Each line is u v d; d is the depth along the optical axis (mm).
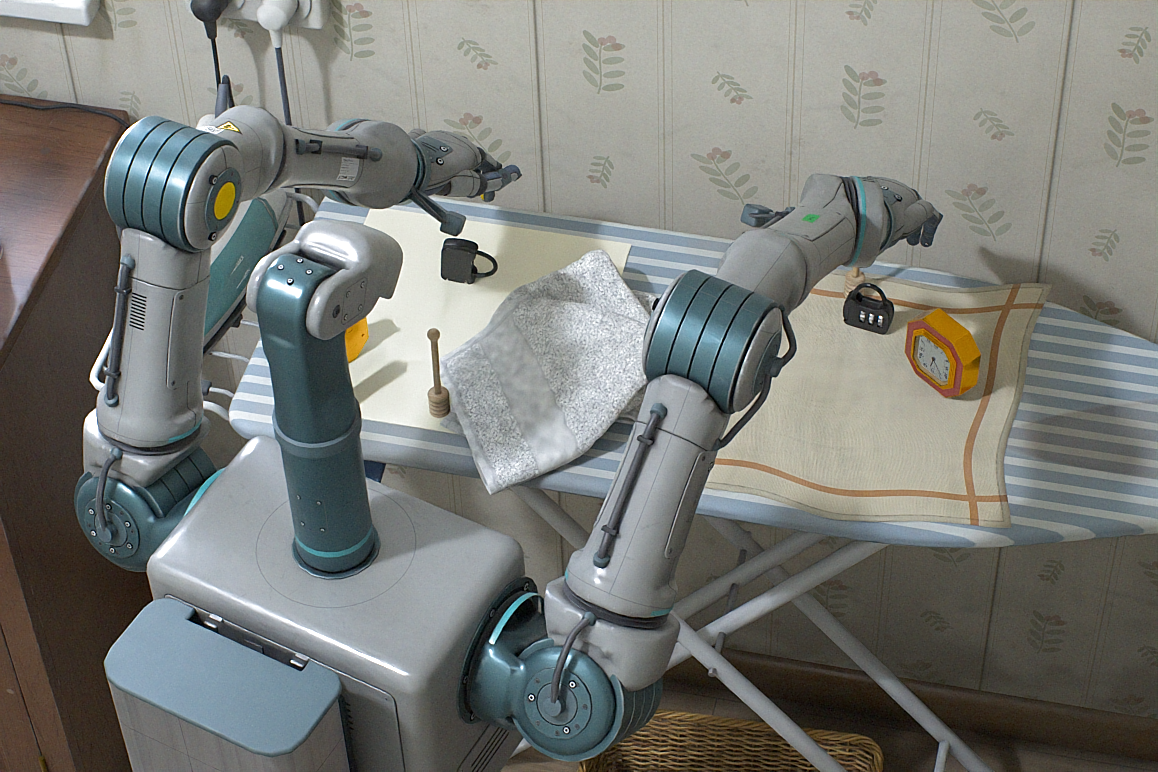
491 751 2138
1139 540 2986
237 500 2086
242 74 2794
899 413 2509
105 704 3109
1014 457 2467
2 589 2804
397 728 2007
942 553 3084
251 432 2523
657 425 1973
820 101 2631
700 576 3222
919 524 2414
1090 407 2508
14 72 2873
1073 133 2581
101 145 2812
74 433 2881
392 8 2677
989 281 2752
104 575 3042
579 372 2488
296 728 1909
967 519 2414
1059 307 2602
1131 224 2648
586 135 2741
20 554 2777
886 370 2548
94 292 2876
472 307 2623
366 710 2012
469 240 2622
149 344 2079
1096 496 2430
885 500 2434
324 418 1907
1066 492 2435
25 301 2654
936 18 2520
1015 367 2546
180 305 2072
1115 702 3209
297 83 2785
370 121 2350
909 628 3199
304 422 1904
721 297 1965
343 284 1837
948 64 2557
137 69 2825
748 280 2014
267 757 1900
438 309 2623
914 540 2410
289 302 1826
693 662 3328
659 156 2737
